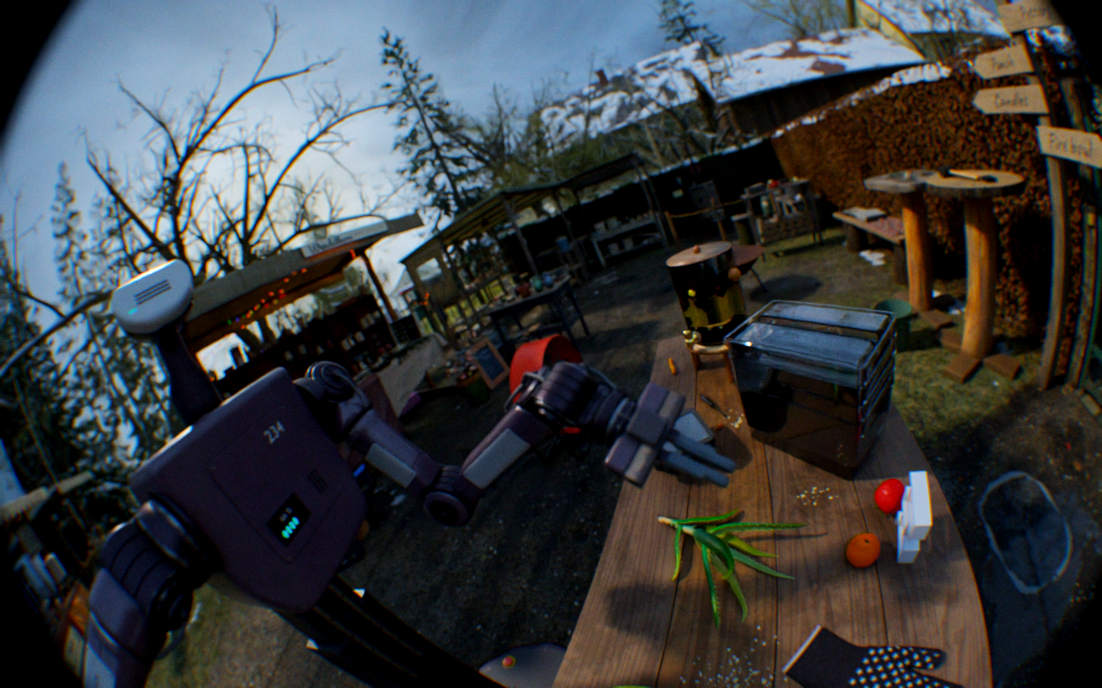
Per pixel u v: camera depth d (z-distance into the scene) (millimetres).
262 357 2784
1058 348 494
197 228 5493
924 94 1241
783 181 5098
